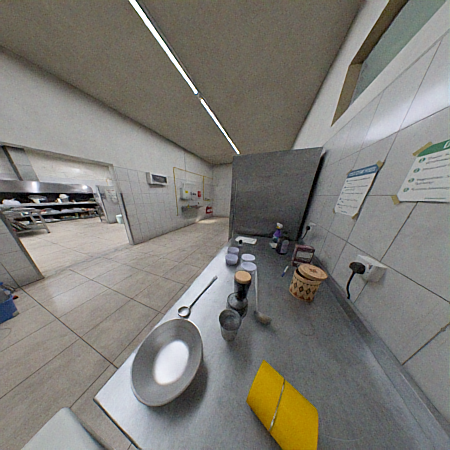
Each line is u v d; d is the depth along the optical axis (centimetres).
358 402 28.0
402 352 32.0
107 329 101.3
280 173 114.7
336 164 82.1
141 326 104.0
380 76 56.4
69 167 505.1
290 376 31.8
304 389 29.7
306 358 35.4
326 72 135.1
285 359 35.1
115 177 218.1
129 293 138.1
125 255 222.7
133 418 25.5
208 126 245.6
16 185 382.4
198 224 462.1
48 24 99.9
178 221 395.1
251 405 25.0
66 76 144.5
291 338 40.3
